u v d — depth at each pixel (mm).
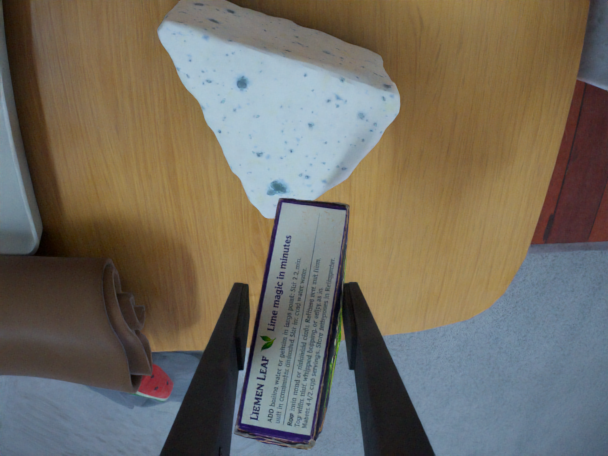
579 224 1272
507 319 1467
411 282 371
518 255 359
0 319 304
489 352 1550
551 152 311
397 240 349
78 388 893
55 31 261
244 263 358
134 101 288
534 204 334
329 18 264
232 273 363
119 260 354
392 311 387
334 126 226
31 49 265
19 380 833
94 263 307
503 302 1425
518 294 1410
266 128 227
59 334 311
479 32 268
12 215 327
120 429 905
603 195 1220
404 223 341
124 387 337
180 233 342
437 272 366
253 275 364
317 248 187
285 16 263
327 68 216
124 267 358
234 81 214
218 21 221
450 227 344
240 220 337
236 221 338
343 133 228
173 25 199
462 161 315
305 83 216
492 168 318
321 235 188
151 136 301
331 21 265
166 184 320
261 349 178
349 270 363
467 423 1783
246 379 175
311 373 174
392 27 267
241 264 358
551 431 1876
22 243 329
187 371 760
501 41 270
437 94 289
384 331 400
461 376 1614
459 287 375
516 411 1760
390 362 150
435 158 314
